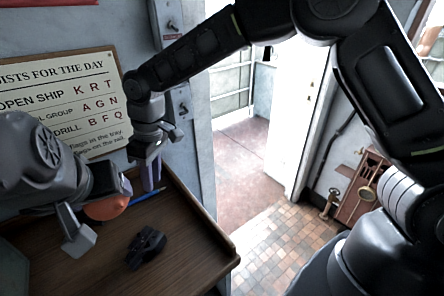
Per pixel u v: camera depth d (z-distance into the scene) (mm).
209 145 771
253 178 1942
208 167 826
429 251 258
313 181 1617
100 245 456
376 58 240
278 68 1431
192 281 391
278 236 1456
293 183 1598
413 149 242
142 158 437
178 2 456
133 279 397
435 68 2451
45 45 389
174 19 467
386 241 291
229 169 2058
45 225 502
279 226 1520
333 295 335
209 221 459
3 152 129
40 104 416
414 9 848
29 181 152
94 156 529
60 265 423
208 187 886
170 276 399
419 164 242
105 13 420
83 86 446
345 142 1293
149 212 524
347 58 242
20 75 379
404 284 265
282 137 1640
